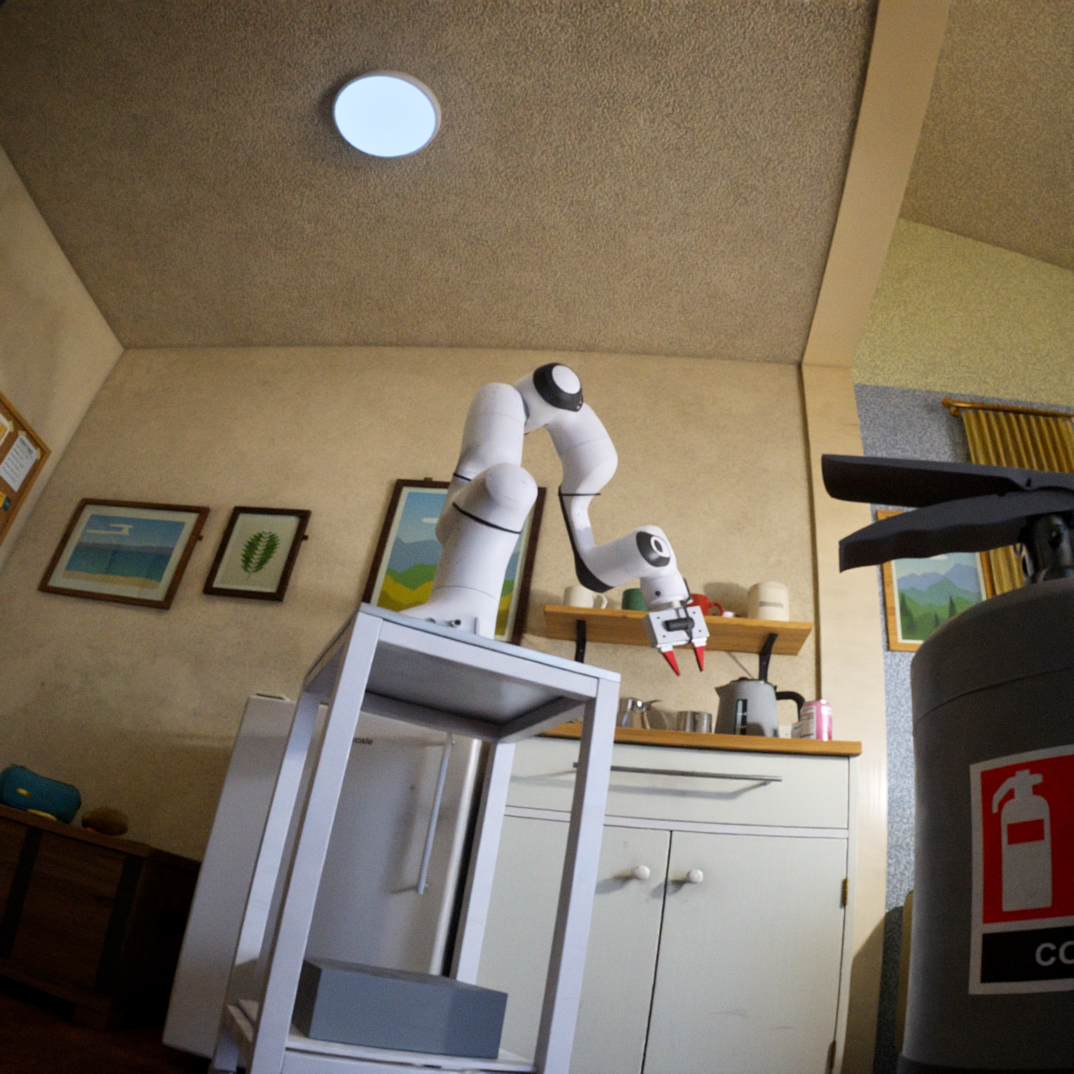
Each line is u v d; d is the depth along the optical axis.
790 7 1.579
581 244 2.375
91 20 1.721
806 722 1.573
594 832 1.030
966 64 2.442
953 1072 0.280
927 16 1.506
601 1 1.646
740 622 1.977
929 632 2.103
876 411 2.570
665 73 1.809
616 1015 1.224
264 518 2.489
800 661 2.100
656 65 1.792
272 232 2.446
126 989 1.374
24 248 2.361
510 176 2.174
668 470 2.490
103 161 2.193
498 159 2.124
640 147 2.030
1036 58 2.270
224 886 1.357
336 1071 0.753
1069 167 2.579
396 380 2.799
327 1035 0.818
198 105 2.003
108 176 2.249
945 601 2.152
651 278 2.461
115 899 1.437
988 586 2.154
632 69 1.812
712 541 2.334
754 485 2.436
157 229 2.457
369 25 1.759
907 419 2.544
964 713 0.381
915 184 3.020
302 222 2.400
